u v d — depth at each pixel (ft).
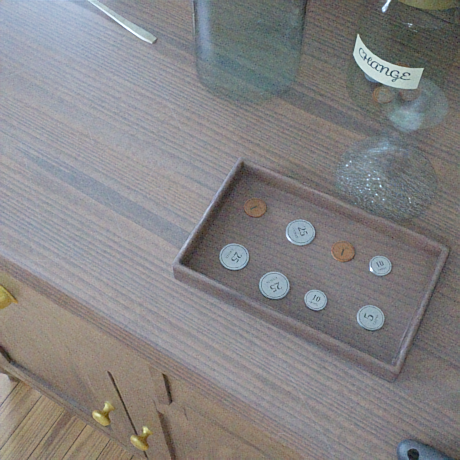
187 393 1.965
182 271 1.780
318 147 2.064
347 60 2.239
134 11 2.346
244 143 2.070
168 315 1.792
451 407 1.677
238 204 1.947
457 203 1.968
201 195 1.977
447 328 1.779
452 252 1.889
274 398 1.685
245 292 1.812
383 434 1.643
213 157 2.044
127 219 1.936
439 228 1.927
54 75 2.201
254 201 1.947
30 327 2.706
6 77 2.195
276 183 1.953
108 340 1.999
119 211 1.949
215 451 2.694
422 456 1.555
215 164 2.031
